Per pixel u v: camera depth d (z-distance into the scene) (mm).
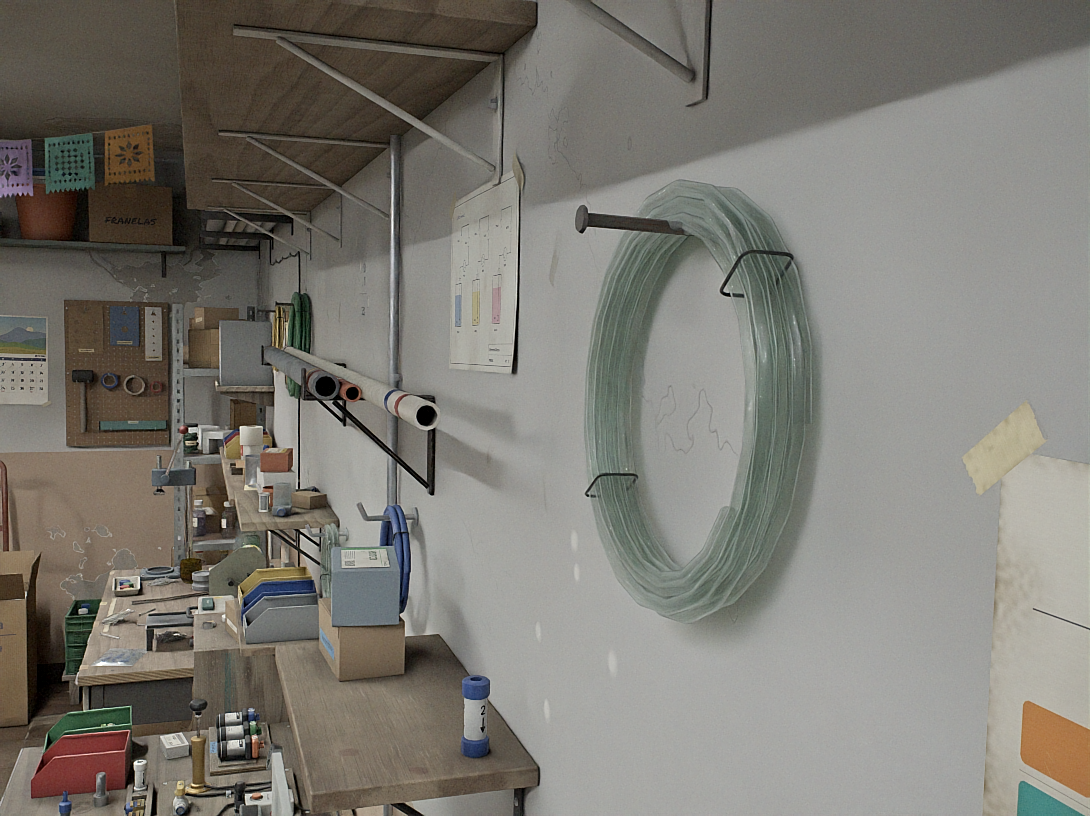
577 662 882
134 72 3492
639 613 758
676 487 699
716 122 643
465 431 1242
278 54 1106
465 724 992
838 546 523
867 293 500
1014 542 409
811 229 545
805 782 553
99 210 4878
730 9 626
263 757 2495
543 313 963
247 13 956
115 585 4010
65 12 2803
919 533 465
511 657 1066
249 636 2305
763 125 590
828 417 531
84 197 5123
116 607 3750
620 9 786
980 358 429
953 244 444
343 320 2249
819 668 540
